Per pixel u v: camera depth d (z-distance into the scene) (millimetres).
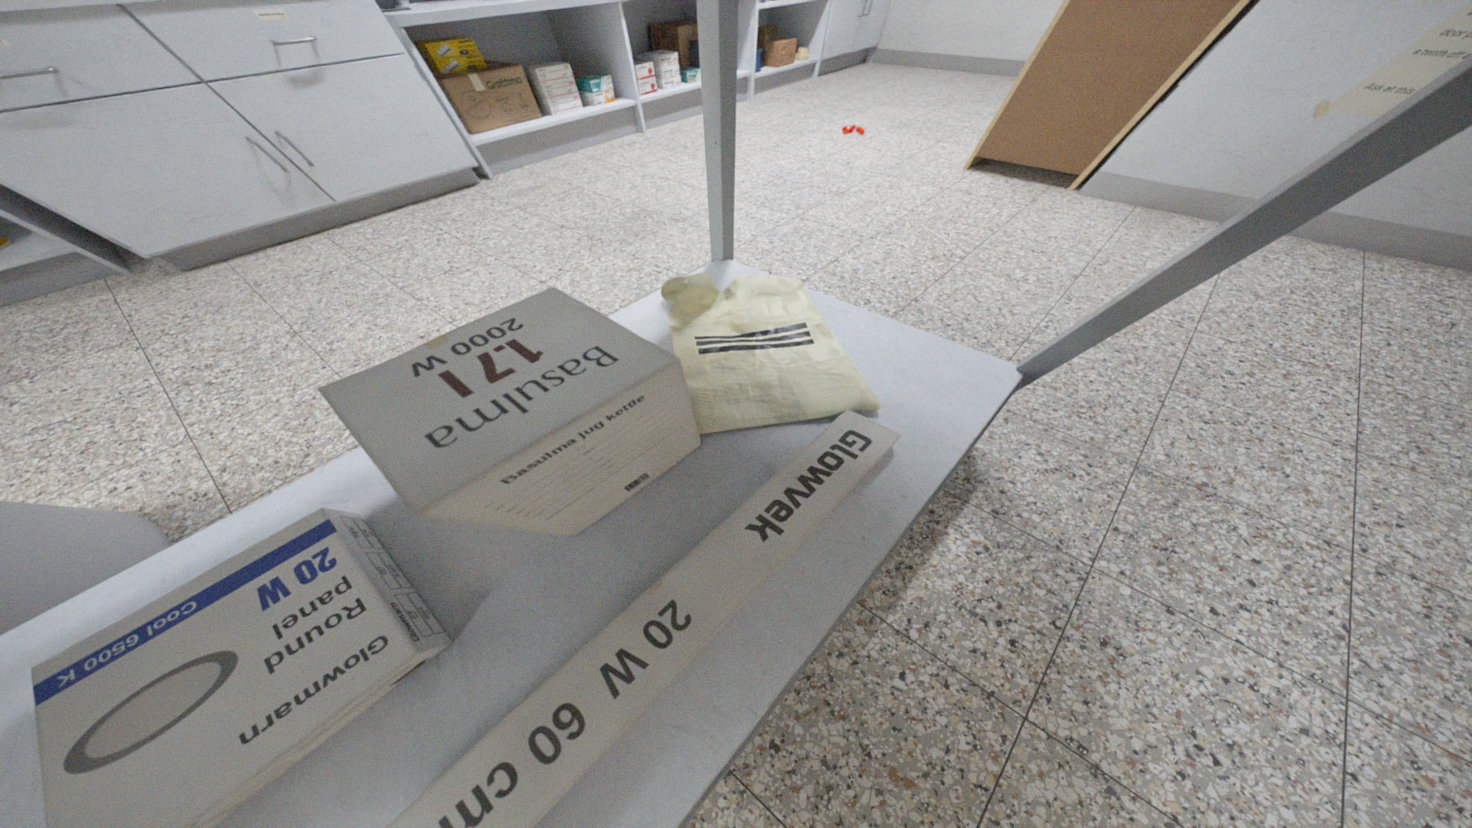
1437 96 219
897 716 467
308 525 374
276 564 351
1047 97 1233
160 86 912
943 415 490
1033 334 898
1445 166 918
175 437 767
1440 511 610
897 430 477
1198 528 602
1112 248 1127
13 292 1070
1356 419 725
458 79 1361
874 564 377
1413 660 490
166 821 248
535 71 1502
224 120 1004
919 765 439
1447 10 785
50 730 279
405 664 303
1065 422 737
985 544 595
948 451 456
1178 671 488
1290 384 783
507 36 1647
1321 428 714
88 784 260
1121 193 1291
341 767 292
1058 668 493
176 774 262
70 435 777
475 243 1240
